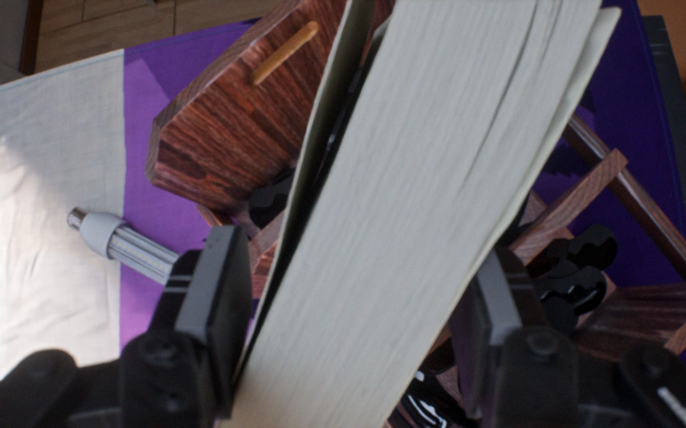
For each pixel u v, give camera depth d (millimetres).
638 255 563
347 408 110
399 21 97
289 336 108
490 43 97
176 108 385
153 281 646
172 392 80
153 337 89
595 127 586
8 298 679
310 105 529
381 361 108
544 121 100
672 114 575
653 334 349
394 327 107
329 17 421
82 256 666
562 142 591
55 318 663
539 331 91
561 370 83
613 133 582
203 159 464
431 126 100
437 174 102
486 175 102
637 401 78
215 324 97
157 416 77
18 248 684
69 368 85
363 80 220
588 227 576
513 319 96
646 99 579
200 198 520
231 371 109
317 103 100
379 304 106
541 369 84
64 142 689
